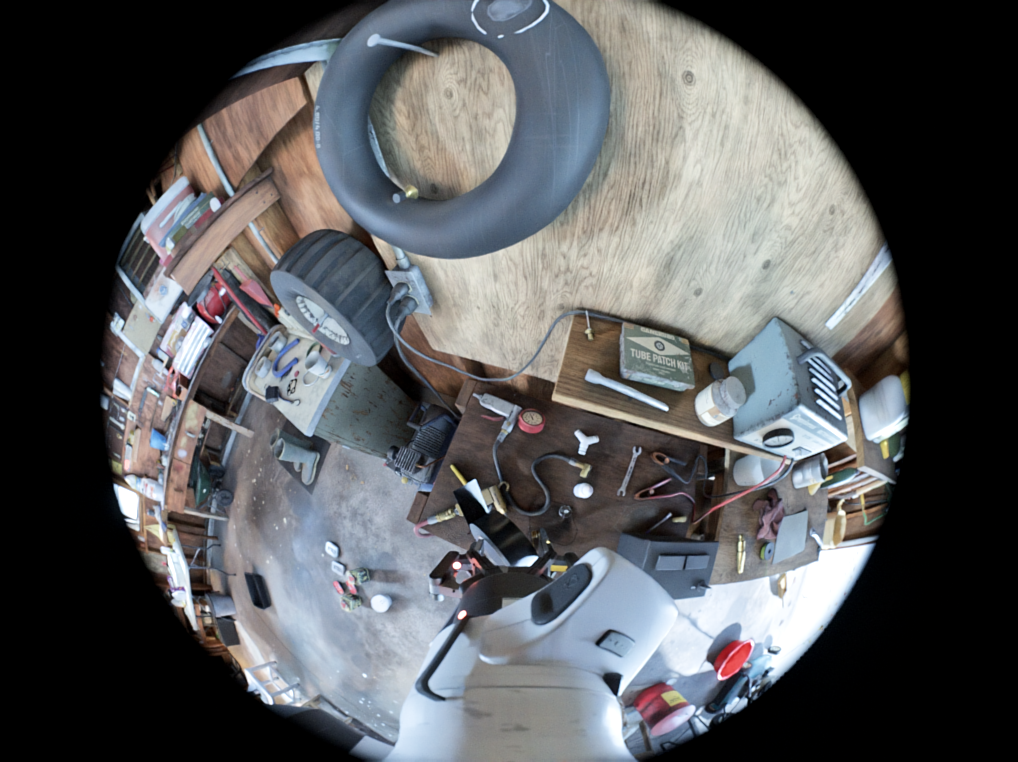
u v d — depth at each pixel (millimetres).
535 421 569
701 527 632
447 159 192
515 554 207
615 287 285
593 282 293
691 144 93
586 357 305
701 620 604
